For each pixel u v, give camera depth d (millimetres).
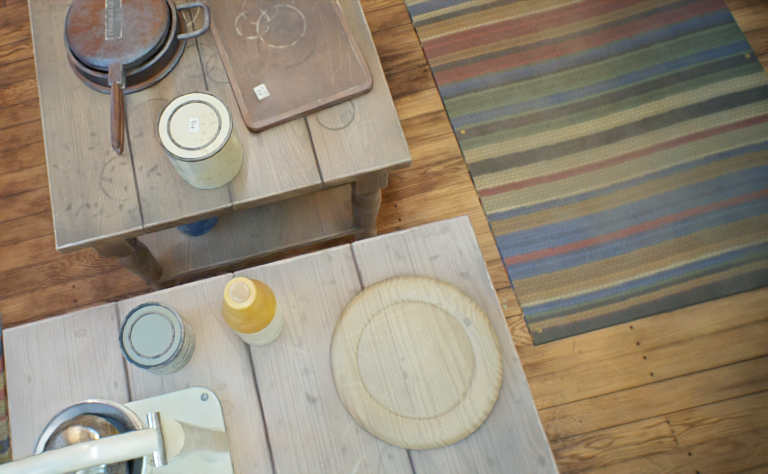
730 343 1536
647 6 1841
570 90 1785
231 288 741
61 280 1776
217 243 1549
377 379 831
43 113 1227
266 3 1230
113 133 1114
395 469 813
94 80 1211
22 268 1800
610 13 1847
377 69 1179
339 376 837
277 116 1150
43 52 1273
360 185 1251
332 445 830
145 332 834
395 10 1935
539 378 1558
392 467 814
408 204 1736
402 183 1757
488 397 809
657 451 1480
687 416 1496
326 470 821
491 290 871
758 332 1537
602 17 1846
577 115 1759
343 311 869
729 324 1550
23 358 912
